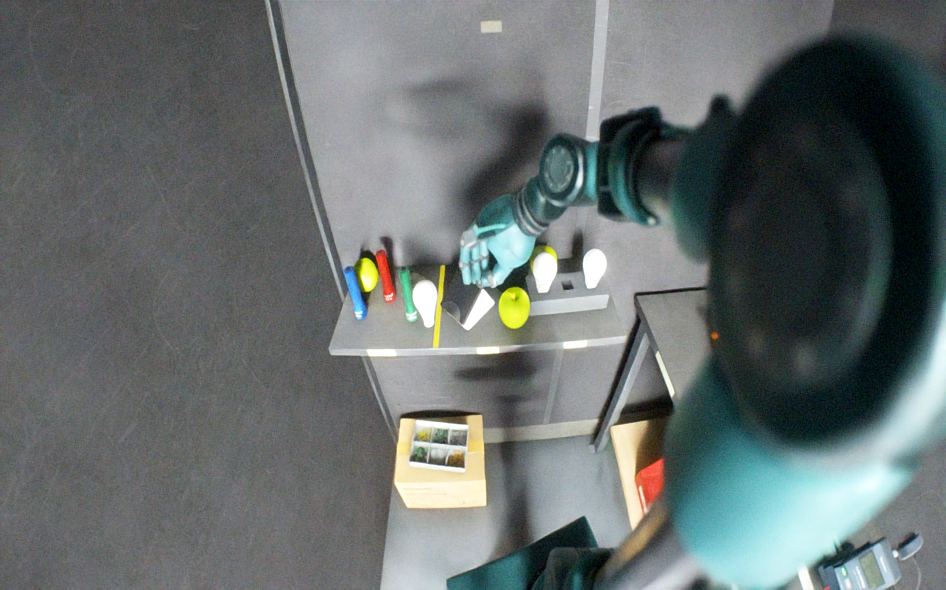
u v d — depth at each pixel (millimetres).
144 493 256
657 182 205
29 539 101
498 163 773
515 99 690
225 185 459
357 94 683
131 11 234
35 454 128
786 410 63
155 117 302
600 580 240
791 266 64
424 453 1211
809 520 61
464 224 867
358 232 882
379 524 1135
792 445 59
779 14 500
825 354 50
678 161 154
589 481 1321
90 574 156
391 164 777
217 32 402
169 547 275
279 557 516
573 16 587
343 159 767
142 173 289
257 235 554
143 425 274
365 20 597
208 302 418
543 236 882
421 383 1249
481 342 737
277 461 566
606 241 885
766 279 75
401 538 1217
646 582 165
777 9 495
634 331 1086
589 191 342
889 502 316
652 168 215
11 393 113
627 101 675
